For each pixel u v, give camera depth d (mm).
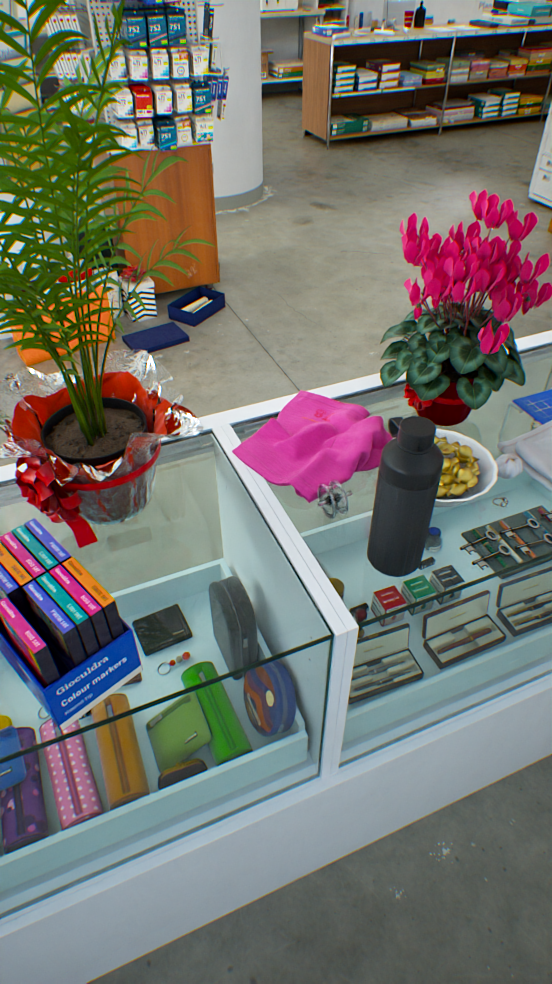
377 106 6814
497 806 1650
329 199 5203
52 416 1057
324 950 1422
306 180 5581
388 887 1514
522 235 1137
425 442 839
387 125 6480
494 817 1630
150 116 3045
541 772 1715
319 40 5877
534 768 1723
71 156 720
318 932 1448
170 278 3760
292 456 1209
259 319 3656
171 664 1351
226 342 3460
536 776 1707
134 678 1325
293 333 3531
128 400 1109
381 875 1533
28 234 853
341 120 6345
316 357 3338
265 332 3542
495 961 1406
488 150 6264
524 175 5655
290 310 3738
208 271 3828
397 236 4593
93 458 974
